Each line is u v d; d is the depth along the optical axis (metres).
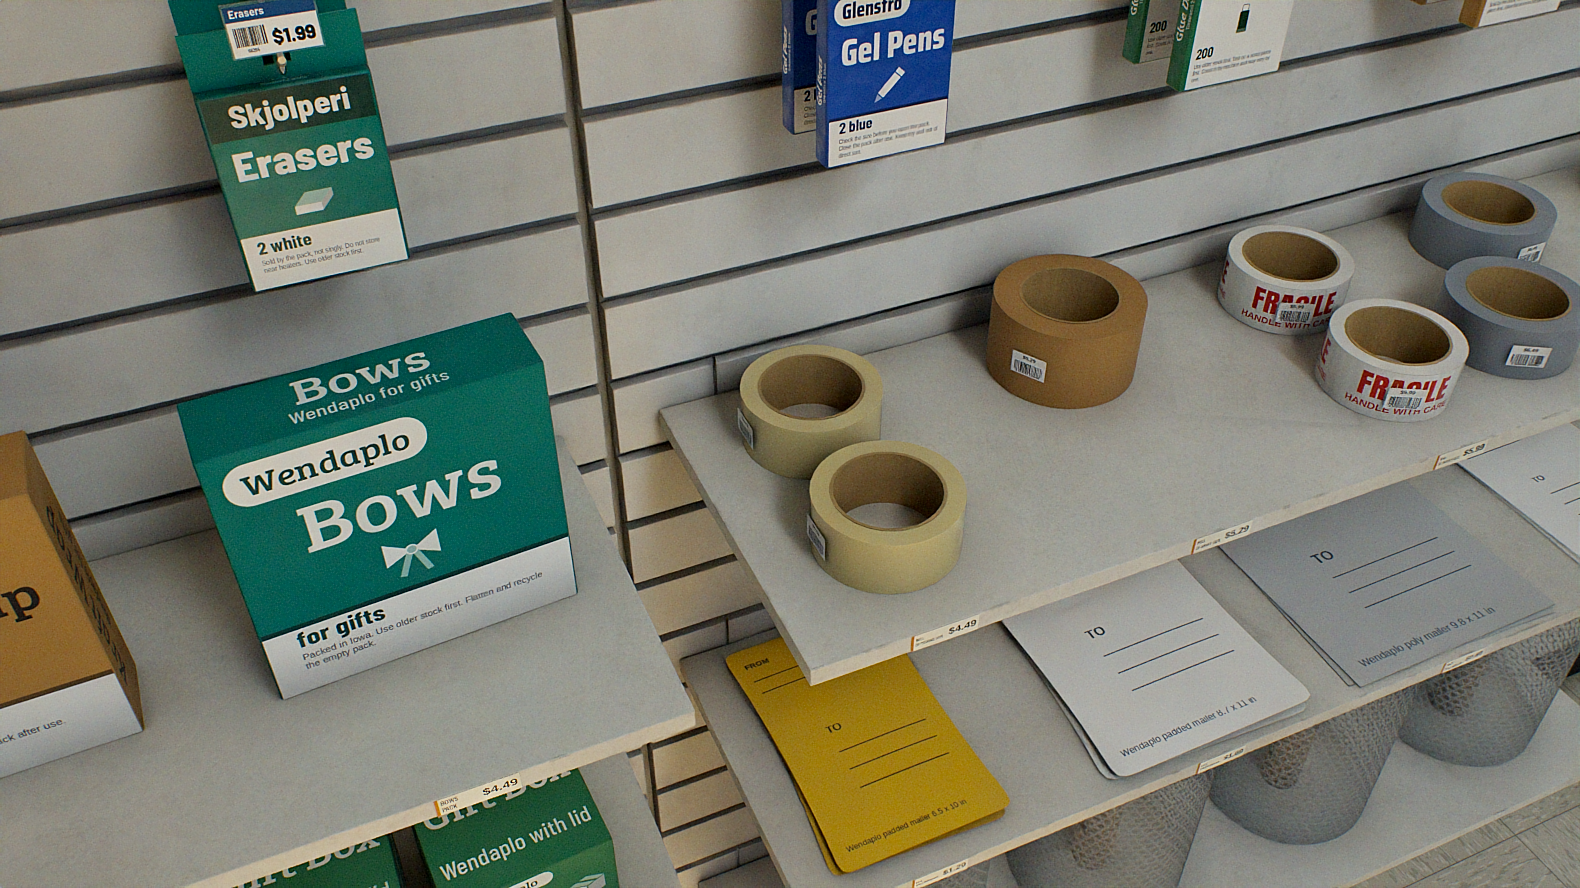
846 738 1.190
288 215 0.747
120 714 0.819
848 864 1.096
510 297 0.966
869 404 1.012
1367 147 1.251
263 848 0.771
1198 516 0.986
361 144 0.740
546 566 0.896
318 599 0.820
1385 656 1.276
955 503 0.927
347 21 0.707
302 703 0.852
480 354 0.803
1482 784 1.622
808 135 0.989
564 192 0.934
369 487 0.790
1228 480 1.017
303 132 0.723
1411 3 1.164
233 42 0.620
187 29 0.729
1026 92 1.049
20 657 0.765
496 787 0.812
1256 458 1.036
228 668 0.875
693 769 1.394
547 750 0.824
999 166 1.082
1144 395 1.097
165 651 0.886
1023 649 1.282
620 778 1.173
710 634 1.278
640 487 1.128
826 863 1.108
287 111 0.713
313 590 0.814
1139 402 1.090
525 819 1.025
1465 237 1.216
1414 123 1.259
